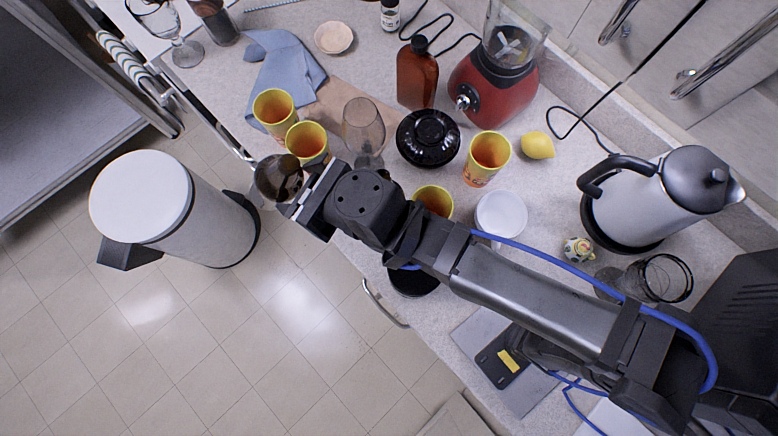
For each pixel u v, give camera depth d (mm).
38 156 1579
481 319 742
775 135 298
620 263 782
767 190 334
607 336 323
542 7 376
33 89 1663
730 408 501
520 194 821
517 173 834
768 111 290
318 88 890
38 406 1540
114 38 1148
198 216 1234
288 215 477
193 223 1223
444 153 760
